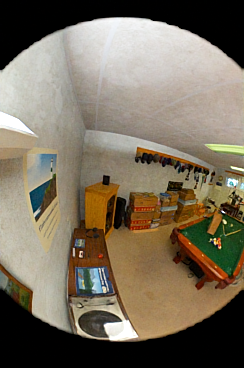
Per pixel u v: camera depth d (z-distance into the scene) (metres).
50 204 0.531
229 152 1.073
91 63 0.264
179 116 0.780
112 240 1.905
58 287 0.289
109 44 0.128
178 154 2.658
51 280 0.264
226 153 1.202
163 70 0.279
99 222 1.637
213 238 0.992
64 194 0.885
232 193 2.698
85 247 0.916
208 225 1.393
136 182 2.473
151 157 2.271
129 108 0.866
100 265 0.720
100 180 2.210
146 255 1.550
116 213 2.234
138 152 2.201
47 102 0.283
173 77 0.310
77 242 0.949
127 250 1.665
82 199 2.193
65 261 0.638
